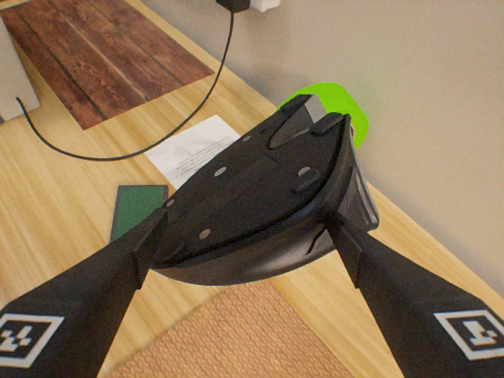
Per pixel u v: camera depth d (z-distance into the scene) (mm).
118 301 77
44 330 53
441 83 324
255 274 129
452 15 281
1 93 393
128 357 289
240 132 473
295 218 97
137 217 359
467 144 336
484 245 380
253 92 530
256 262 127
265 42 481
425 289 70
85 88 482
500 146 310
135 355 288
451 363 51
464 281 384
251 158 144
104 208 373
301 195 103
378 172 452
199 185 152
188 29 610
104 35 569
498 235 359
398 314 70
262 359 302
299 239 132
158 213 120
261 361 301
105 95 479
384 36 343
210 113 487
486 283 405
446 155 361
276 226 98
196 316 316
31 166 390
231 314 322
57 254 333
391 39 339
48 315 57
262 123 172
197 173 165
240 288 339
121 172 405
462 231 395
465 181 359
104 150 421
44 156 402
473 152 335
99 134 435
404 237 409
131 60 535
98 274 73
